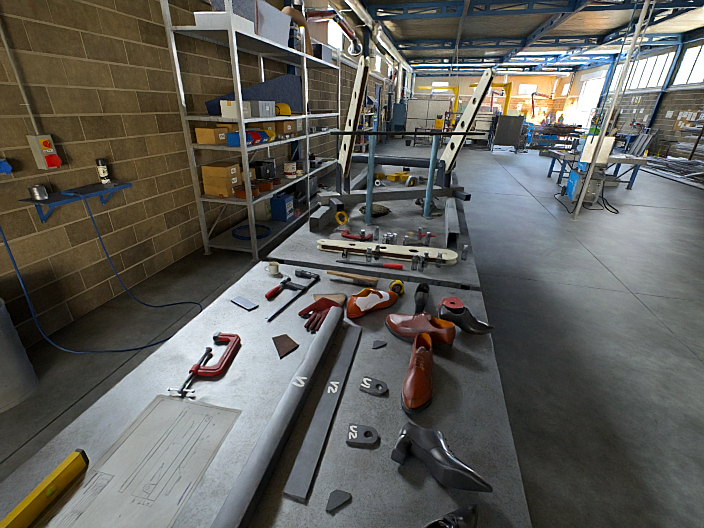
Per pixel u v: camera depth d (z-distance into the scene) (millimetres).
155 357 1229
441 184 3057
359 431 970
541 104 29815
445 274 1923
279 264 1964
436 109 18051
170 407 1033
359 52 8962
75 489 810
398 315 1414
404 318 1385
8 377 1977
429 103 18007
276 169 5516
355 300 1464
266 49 4298
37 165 2406
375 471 876
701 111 11585
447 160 2963
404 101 18611
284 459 897
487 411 1063
